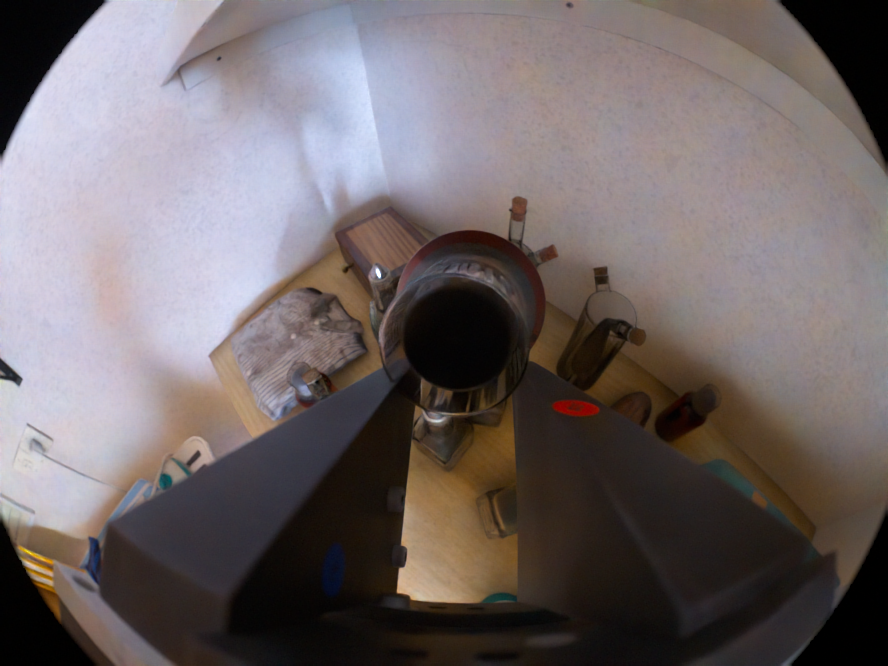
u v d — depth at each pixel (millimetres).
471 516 395
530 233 494
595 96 261
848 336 145
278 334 535
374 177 644
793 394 253
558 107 304
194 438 498
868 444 117
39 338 209
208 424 646
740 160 184
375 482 57
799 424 255
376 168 632
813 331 196
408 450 94
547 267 518
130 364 409
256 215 492
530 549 62
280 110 398
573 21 191
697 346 373
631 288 413
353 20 341
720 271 283
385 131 550
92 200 227
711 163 215
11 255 113
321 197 578
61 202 176
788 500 299
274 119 402
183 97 259
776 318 241
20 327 163
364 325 570
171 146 295
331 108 463
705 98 170
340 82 436
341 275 640
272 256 571
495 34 270
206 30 61
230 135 363
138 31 116
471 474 427
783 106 98
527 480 74
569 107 294
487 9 231
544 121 332
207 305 507
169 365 490
